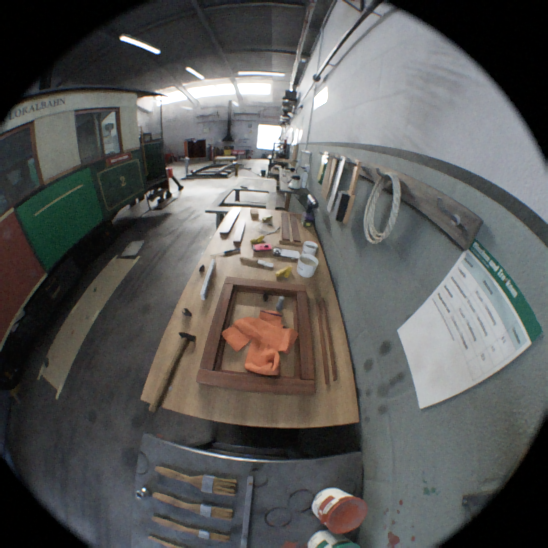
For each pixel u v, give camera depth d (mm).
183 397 431
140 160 2156
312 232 1204
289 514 211
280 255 939
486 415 74
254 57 3988
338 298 795
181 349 526
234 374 478
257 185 2430
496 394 73
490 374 98
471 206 153
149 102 7689
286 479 293
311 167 1507
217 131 11070
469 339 161
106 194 1701
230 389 463
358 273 627
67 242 1237
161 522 132
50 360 918
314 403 454
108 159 1457
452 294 215
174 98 8339
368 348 497
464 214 166
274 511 220
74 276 1449
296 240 1060
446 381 188
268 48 3222
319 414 430
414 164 286
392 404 320
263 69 5071
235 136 11452
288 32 1994
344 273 755
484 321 135
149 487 213
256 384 462
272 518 202
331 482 277
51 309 1082
